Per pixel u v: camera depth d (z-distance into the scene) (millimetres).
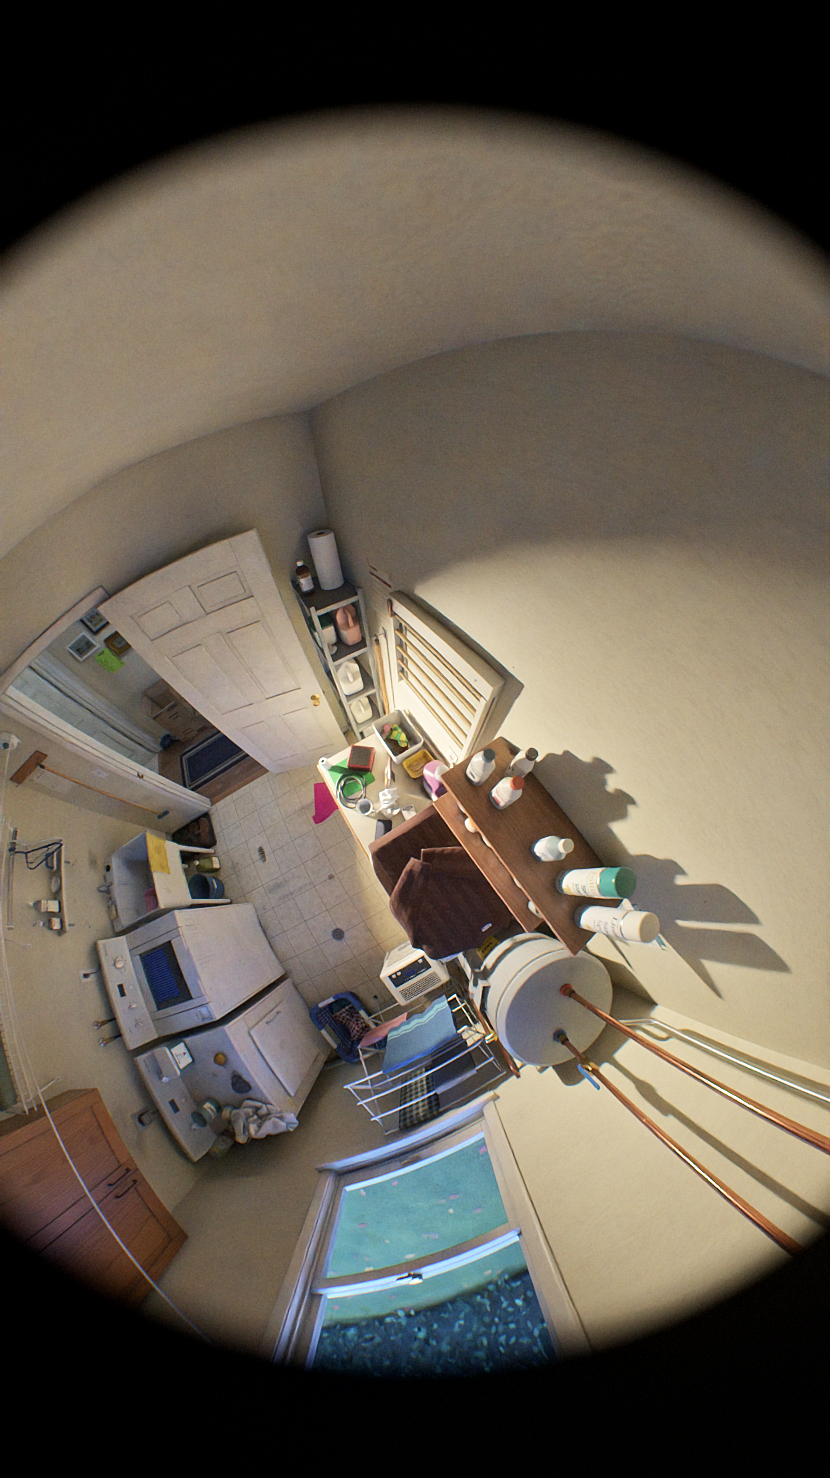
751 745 186
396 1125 475
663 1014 432
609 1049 452
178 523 619
